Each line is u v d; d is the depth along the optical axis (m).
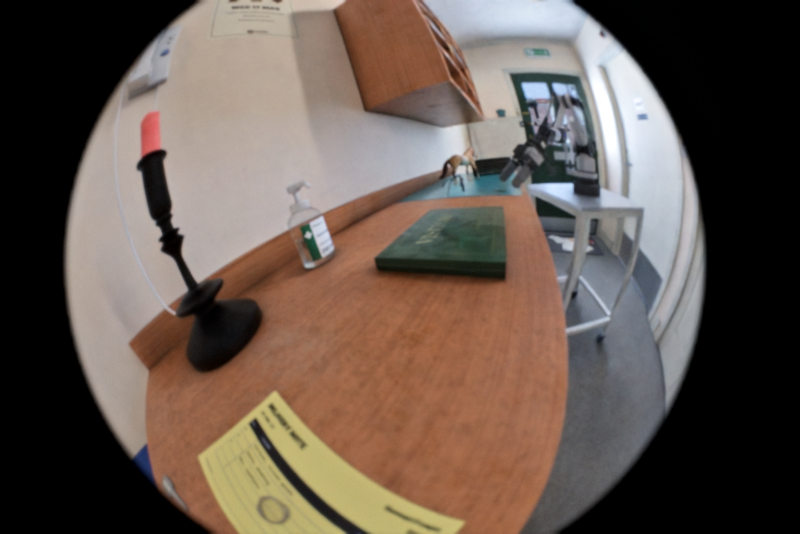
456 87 0.406
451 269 0.194
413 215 0.450
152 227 0.158
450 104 0.582
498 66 1.231
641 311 0.513
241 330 0.167
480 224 0.256
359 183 0.551
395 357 0.128
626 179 0.721
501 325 0.124
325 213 0.447
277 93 0.297
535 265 0.169
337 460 0.066
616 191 0.938
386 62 0.394
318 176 0.436
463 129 1.625
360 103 0.511
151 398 0.075
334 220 0.471
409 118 0.745
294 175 0.383
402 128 0.717
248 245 0.320
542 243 0.201
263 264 0.334
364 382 0.114
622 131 0.508
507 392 0.080
